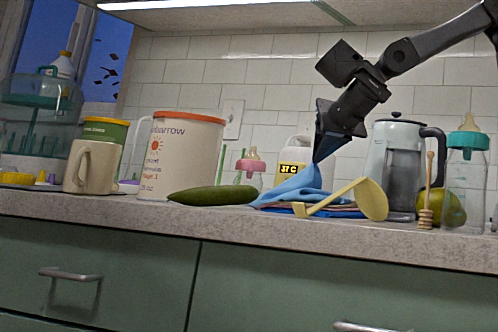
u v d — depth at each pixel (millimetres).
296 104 1503
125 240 866
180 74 1662
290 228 755
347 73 982
